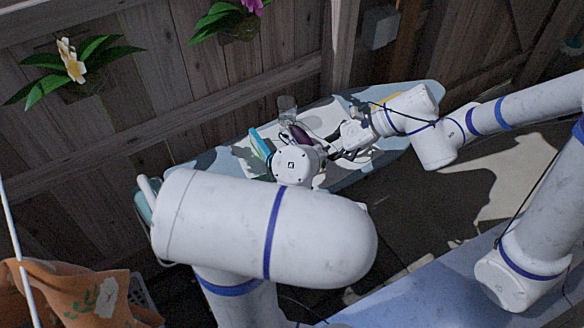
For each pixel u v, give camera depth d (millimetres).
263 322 737
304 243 483
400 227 2341
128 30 1225
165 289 2143
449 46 2235
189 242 504
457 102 2770
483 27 2287
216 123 1689
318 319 2051
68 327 720
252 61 1564
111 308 763
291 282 511
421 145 1210
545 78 3035
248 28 1330
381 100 1601
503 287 1113
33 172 1361
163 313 2072
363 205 1081
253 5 1120
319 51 1705
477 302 1310
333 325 994
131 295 1945
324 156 1256
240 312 659
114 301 780
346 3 1437
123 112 1413
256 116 1791
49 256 1703
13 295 753
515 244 1043
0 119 1204
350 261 488
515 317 1282
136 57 1299
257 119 1807
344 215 500
